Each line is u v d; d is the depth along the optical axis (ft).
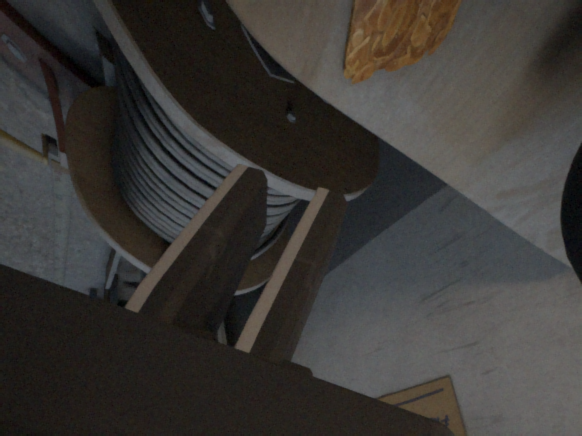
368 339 2.769
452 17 0.584
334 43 0.578
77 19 2.617
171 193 2.122
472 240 2.087
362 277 2.853
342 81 0.623
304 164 1.793
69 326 0.166
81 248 4.700
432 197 2.325
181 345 0.166
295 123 1.860
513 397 1.869
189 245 0.242
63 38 2.688
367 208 2.832
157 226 2.390
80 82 2.758
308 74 0.606
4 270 0.176
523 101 0.738
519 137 0.805
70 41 2.691
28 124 3.123
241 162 1.560
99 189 2.328
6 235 4.288
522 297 1.842
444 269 2.246
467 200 2.114
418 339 2.393
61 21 2.637
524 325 1.831
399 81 0.641
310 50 0.579
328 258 0.301
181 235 0.246
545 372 1.740
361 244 2.877
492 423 1.960
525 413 1.813
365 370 2.782
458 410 2.127
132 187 2.226
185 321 0.240
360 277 2.871
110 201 2.353
